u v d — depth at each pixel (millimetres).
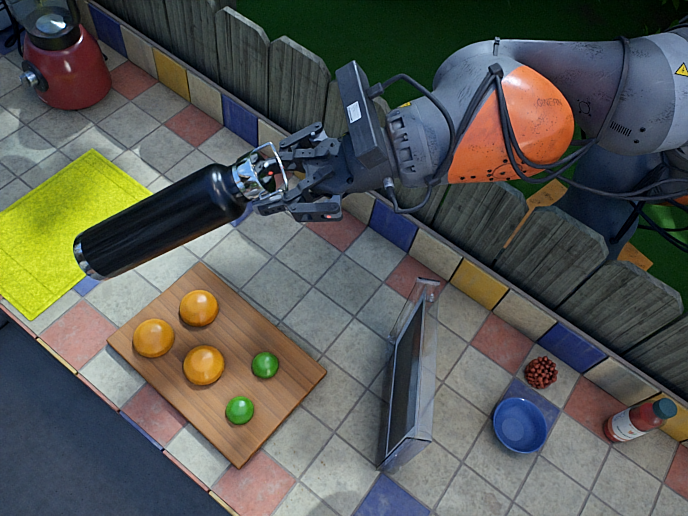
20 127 1258
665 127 624
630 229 1216
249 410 975
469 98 611
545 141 605
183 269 1132
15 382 1848
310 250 1191
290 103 1166
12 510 1666
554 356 1138
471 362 1109
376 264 1194
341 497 956
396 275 1187
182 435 974
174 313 1064
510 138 598
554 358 1136
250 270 1150
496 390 1086
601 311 1016
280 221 1219
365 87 614
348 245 1209
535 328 1113
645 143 643
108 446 1786
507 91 601
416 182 653
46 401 1830
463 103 612
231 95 1238
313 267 1172
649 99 610
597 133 677
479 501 981
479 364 1109
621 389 1076
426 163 630
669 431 1073
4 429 1773
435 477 992
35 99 1302
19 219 1141
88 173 1217
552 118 598
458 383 1084
